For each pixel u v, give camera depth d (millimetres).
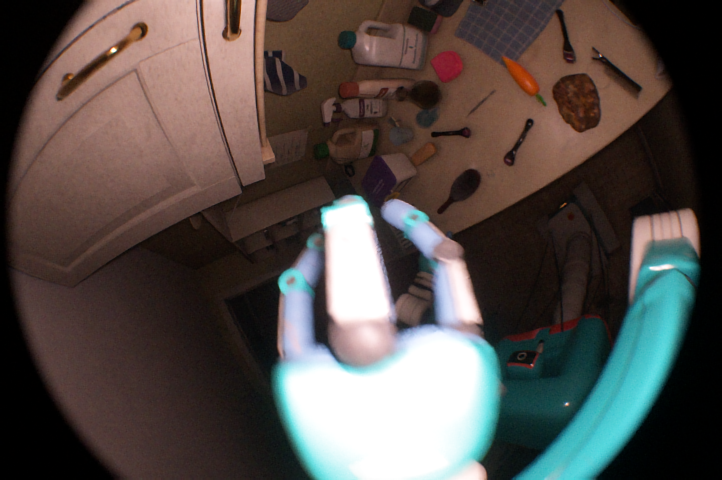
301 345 73
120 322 328
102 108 68
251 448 524
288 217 1037
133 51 54
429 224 107
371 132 731
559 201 809
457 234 1709
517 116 317
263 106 280
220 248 1297
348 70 560
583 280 403
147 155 166
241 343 1258
